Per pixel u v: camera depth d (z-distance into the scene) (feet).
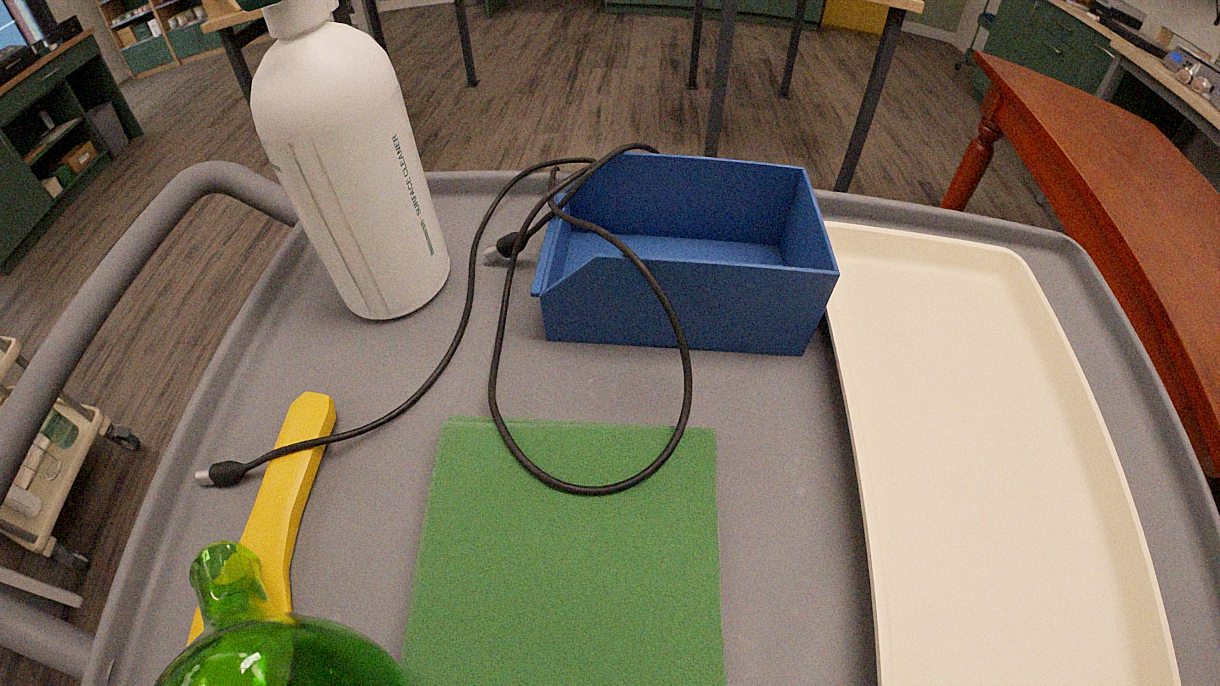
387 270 0.961
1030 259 1.235
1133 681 0.535
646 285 0.891
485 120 7.277
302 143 0.697
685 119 7.210
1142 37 4.126
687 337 1.000
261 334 1.062
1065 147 2.460
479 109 7.530
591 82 8.062
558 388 0.978
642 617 0.692
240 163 7.072
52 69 5.728
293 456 0.815
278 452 0.802
